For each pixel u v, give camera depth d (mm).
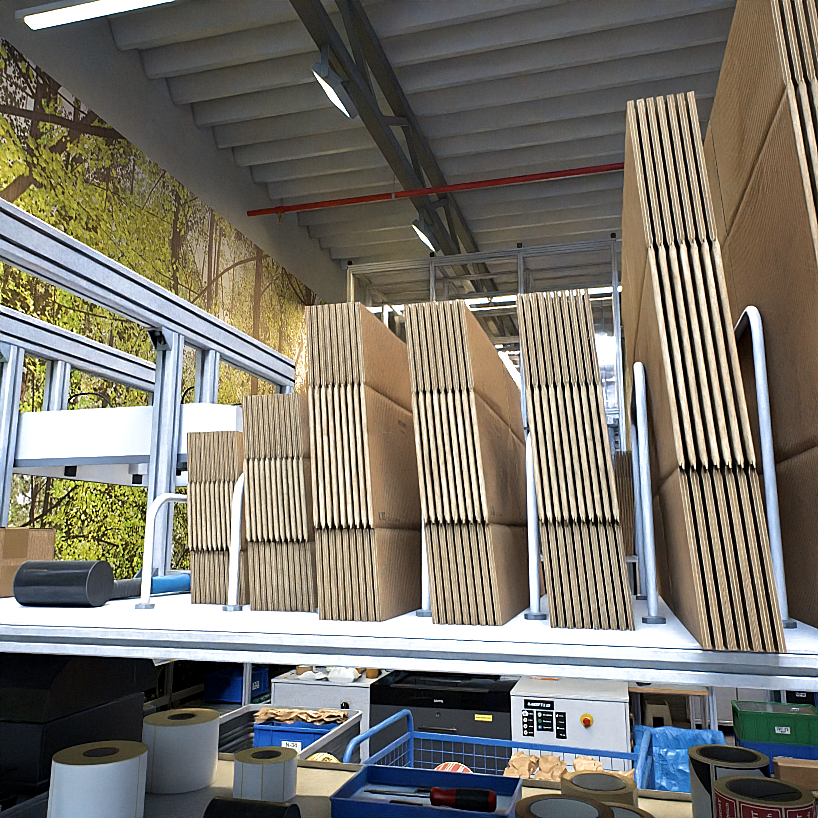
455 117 5709
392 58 4914
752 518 644
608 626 757
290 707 3880
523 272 6532
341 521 847
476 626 781
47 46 4184
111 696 1266
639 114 714
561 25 4621
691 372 654
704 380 650
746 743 5722
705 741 4397
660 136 716
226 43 4868
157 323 1460
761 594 615
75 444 1593
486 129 5709
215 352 1672
